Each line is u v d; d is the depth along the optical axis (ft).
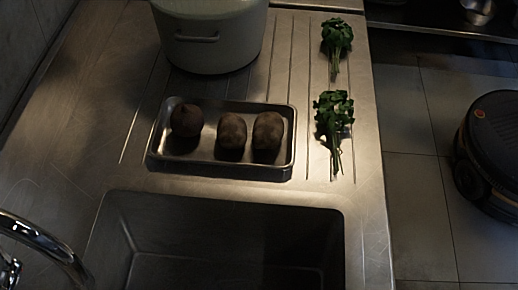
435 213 5.870
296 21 3.828
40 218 2.551
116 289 2.989
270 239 3.012
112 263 2.888
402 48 8.074
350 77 3.393
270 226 2.876
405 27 6.918
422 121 6.929
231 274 3.269
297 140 2.988
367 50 3.607
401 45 8.130
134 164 2.827
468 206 5.945
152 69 3.392
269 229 2.907
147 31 3.699
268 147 2.834
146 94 3.226
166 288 3.181
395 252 5.501
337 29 3.754
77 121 3.045
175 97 3.116
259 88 3.289
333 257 2.890
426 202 5.980
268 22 3.807
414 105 7.147
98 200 2.644
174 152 2.890
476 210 5.905
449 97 7.297
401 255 5.475
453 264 5.394
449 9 7.258
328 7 3.992
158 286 3.188
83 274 1.542
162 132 2.985
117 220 2.932
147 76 3.347
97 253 2.613
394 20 6.961
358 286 2.348
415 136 6.728
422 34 8.381
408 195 6.048
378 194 2.731
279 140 2.844
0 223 1.282
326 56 3.541
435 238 5.630
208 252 3.250
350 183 2.780
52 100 2.781
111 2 3.597
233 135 2.793
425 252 5.502
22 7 2.457
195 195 2.690
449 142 6.670
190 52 3.154
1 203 2.271
